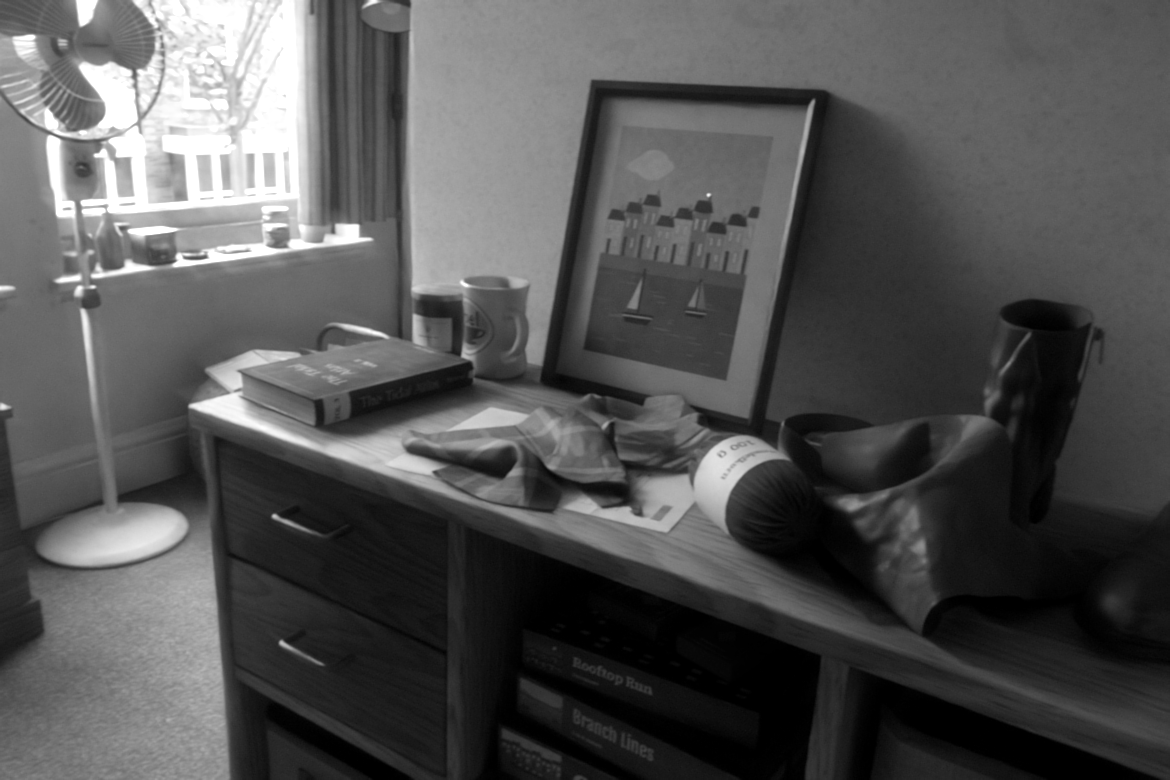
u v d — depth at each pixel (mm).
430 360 1181
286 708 1245
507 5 1234
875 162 1022
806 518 746
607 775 913
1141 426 939
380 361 1166
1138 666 661
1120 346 933
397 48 2970
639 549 793
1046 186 937
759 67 1069
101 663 1912
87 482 2576
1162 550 703
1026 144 938
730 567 771
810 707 930
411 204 3310
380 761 1429
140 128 2112
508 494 871
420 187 1387
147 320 2648
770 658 918
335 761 1132
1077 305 872
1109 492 969
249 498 1074
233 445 1067
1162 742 583
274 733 1198
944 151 981
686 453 974
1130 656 673
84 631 2017
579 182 1182
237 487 1082
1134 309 919
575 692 935
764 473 768
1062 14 896
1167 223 888
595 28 1171
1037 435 818
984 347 1004
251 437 1025
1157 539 713
